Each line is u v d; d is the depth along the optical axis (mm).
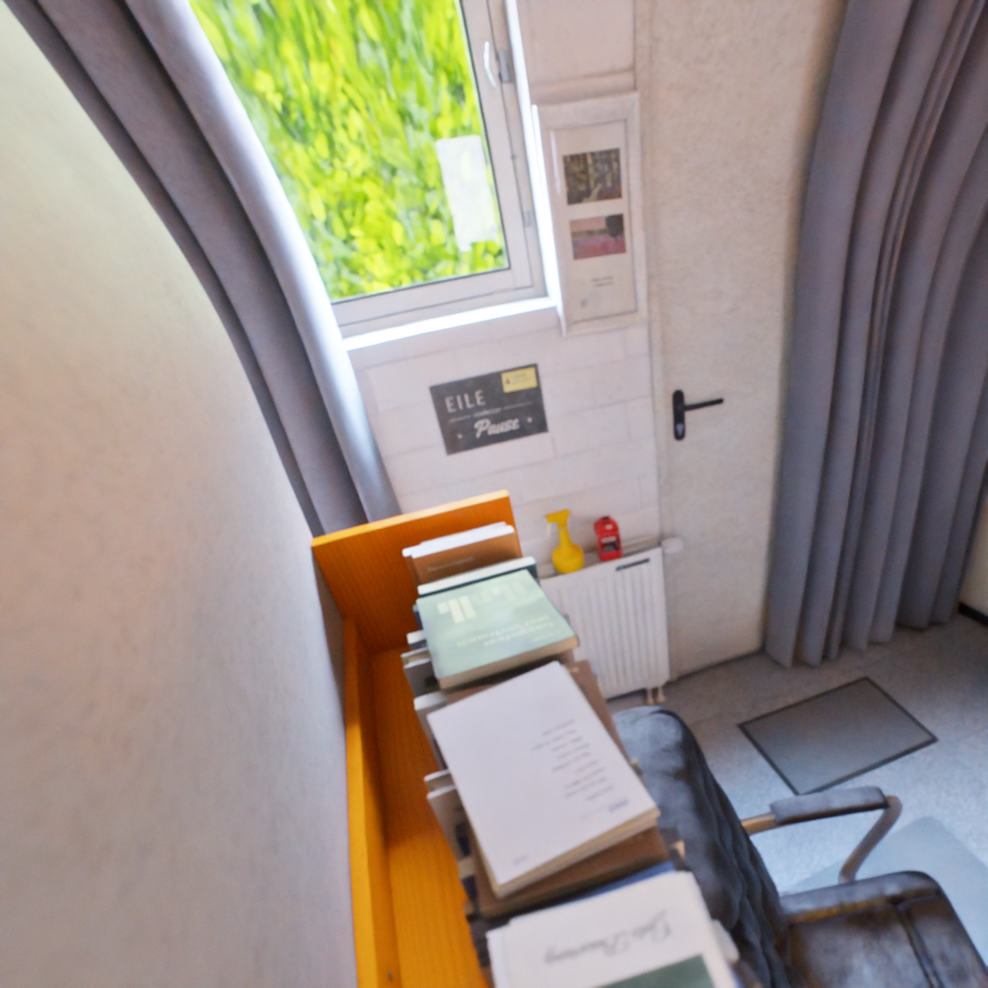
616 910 338
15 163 426
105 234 479
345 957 464
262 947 337
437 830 659
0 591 238
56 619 254
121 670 283
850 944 1276
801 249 1768
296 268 1328
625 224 1625
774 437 2198
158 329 479
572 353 1798
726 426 2112
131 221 543
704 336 1906
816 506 2248
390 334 1633
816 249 1716
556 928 334
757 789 2211
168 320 507
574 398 1877
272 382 1410
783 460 2266
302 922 406
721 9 1510
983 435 2223
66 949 216
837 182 1603
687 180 1633
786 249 1822
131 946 239
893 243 1715
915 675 2562
